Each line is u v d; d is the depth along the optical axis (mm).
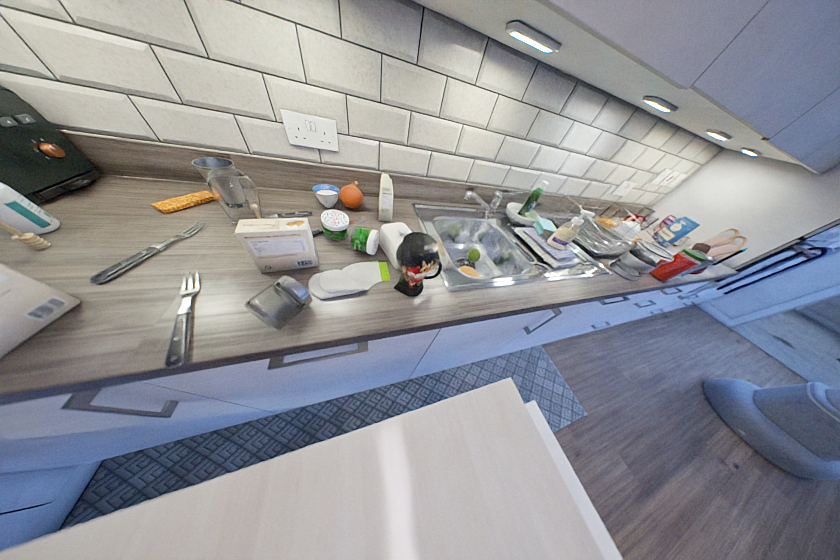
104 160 489
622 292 659
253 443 799
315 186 606
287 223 366
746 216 1049
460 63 533
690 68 358
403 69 513
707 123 692
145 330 288
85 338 266
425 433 297
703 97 429
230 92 465
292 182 641
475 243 928
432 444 290
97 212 420
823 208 874
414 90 551
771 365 1919
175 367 268
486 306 474
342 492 239
